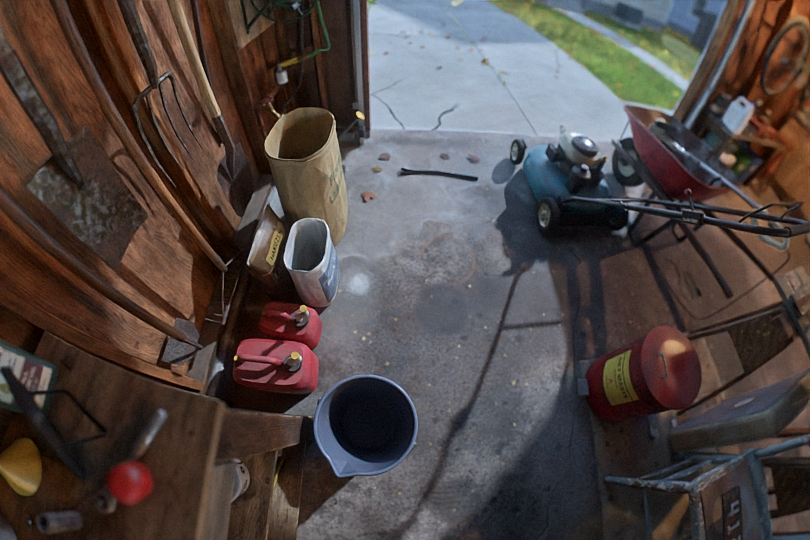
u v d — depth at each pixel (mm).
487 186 1734
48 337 319
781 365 569
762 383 569
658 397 526
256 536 337
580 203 1381
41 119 292
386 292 1266
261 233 1009
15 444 153
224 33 1082
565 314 1125
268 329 982
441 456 768
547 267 1312
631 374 649
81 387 276
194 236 773
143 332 700
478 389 939
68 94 462
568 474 641
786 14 778
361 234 1500
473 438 805
